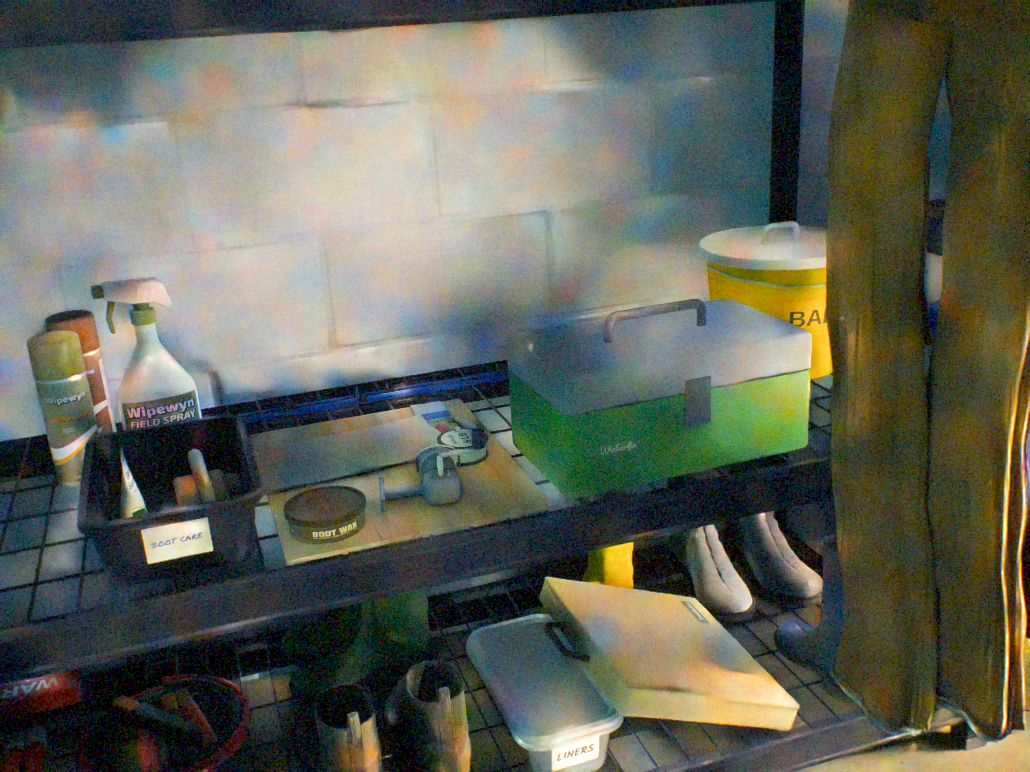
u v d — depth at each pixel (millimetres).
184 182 1642
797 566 1897
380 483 1326
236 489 1368
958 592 1245
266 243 1713
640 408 1314
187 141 1624
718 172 1938
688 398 1323
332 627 1791
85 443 1445
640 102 1847
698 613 1759
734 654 1647
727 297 1663
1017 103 1042
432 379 1822
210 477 1344
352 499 1278
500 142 1786
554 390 1297
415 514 1298
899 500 1259
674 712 1465
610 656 1502
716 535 1922
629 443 1323
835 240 1258
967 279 1152
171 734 1554
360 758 1340
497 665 1589
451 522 1273
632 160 1876
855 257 1199
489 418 1939
